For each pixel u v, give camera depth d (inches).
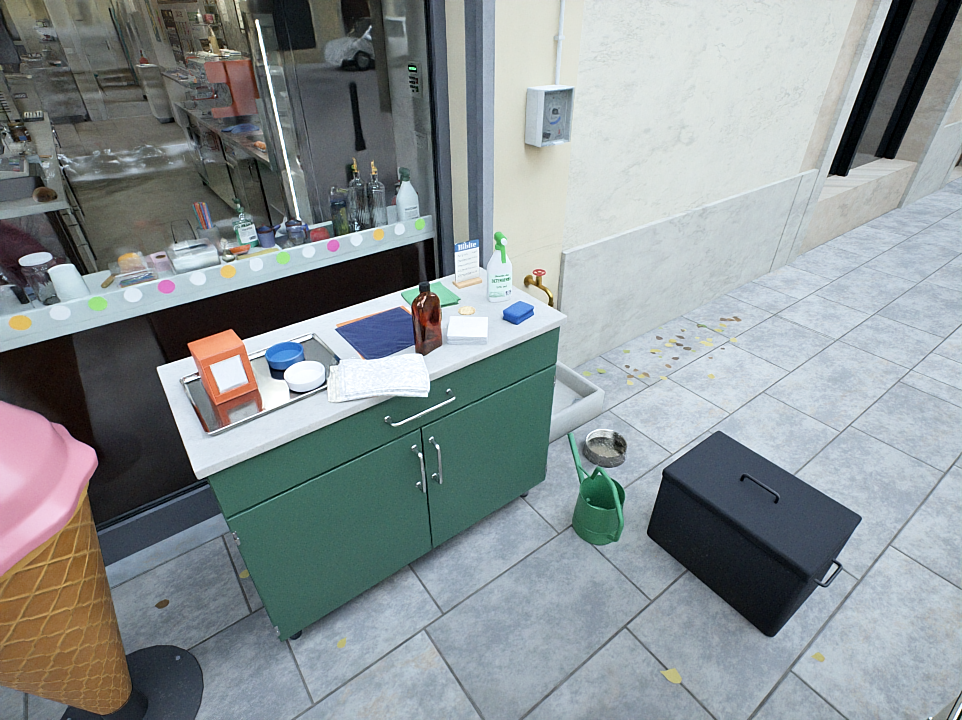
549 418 74.53
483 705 60.18
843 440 96.51
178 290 68.17
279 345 57.49
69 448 42.63
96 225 195.67
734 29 97.95
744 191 128.21
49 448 39.85
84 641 46.41
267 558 53.79
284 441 47.77
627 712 59.50
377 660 64.50
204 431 47.72
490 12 63.19
